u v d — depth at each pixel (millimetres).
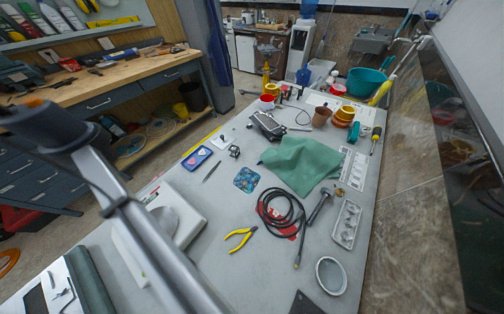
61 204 1031
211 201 459
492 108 275
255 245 379
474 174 224
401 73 882
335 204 444
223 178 513
